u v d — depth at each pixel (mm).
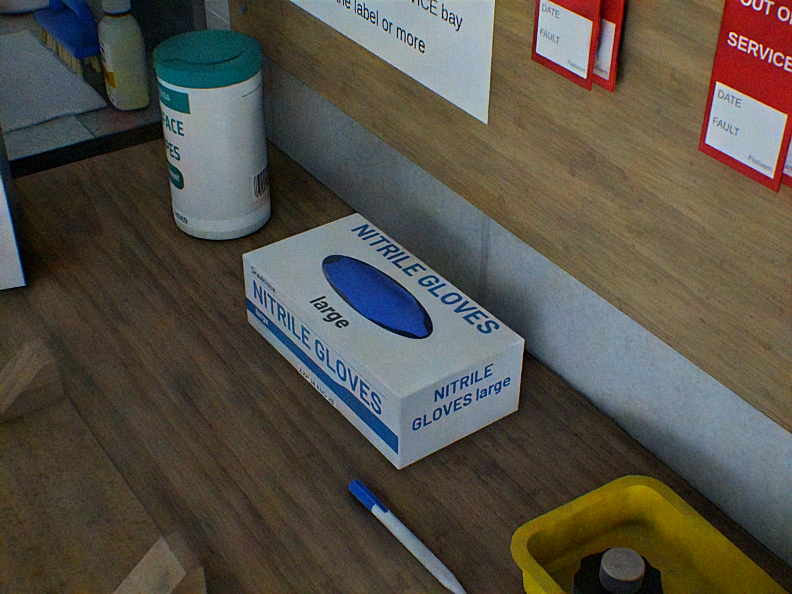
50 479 868
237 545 831
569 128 847
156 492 874
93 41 1513
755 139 651
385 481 886
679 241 786
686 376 857
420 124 1023
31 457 888
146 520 835
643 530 837
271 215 1207
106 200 1230
